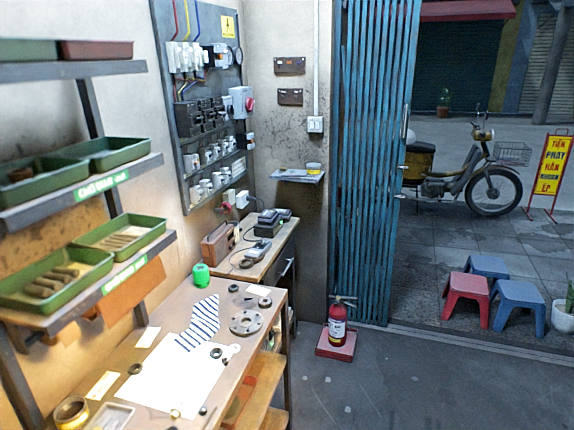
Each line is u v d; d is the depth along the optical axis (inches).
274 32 69.88
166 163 52.35
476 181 150.32
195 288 56.17
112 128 42.12
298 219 78.83
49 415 36.68
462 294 92.95
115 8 40.75
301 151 78.00
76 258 34.74
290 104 74.60
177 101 52.06
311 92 72.36
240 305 52.20
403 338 90.88
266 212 72.16
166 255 54.63
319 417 71.61
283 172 77.52
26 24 31.70
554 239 136.55
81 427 35.44
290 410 65.67
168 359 43.10
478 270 101.18
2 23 29.87
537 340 89.50
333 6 66.64
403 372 81.28
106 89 40.72
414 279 114.22
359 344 89.27
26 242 33.72
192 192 57.21
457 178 155.12
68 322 28.44
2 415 33.25
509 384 77.91
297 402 74.76
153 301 52.78
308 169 75.44
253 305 52.15
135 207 47.15
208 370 41.50
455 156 245.88
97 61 28.51
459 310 100.29
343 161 79.42
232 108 62.61
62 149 33.29
